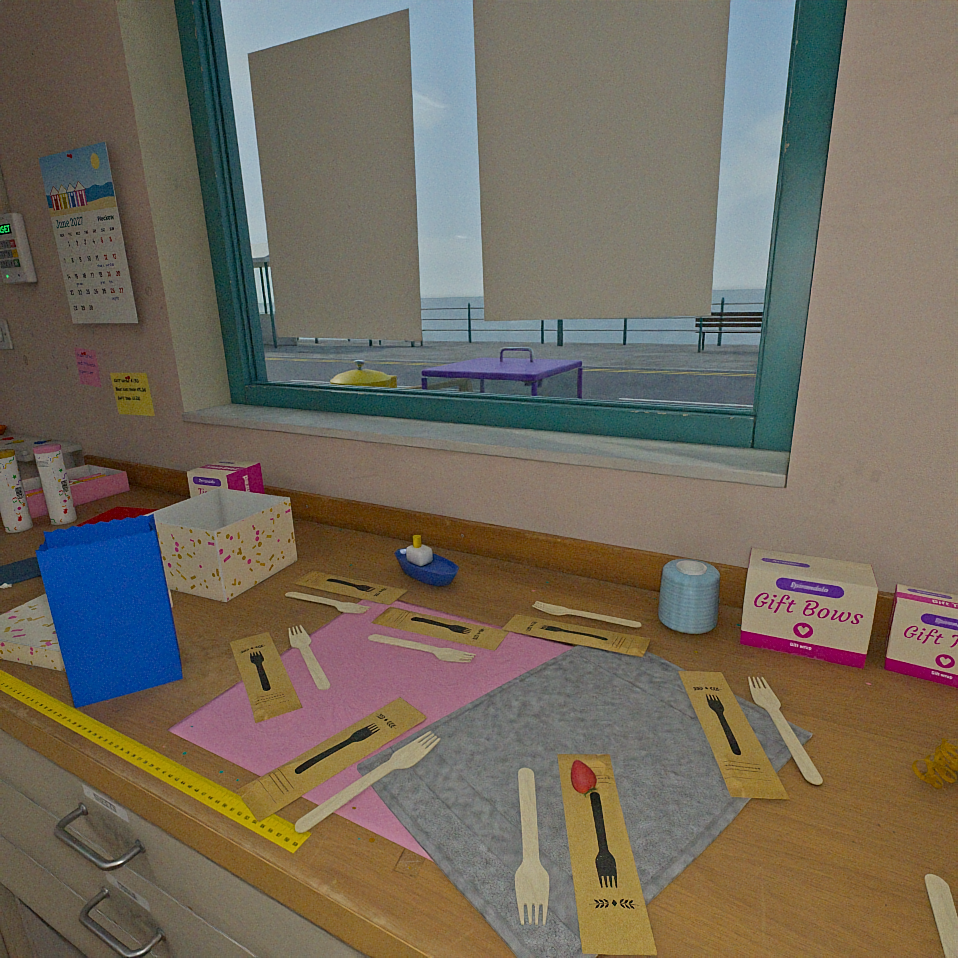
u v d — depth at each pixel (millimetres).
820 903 464
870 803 552
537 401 1177
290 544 1080
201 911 636
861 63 697
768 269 931
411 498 1192
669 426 1046
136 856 681
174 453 1528
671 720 660
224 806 569
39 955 1057
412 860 509
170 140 1356
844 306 766
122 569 698
